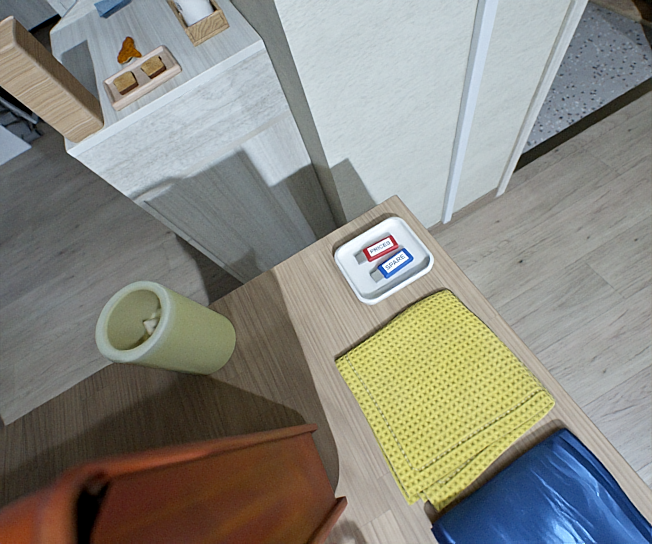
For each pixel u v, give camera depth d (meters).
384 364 0.340
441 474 0.290
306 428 0.272
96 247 1.822
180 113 0.692
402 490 0.296
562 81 1.571
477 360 0.322
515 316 1.182
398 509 0.292
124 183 0.754
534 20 0.721
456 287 0.363
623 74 1.509
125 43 0.757
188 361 0.329
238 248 1.140
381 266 0.381
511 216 1.344
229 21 0.712
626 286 1.141
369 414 0.323
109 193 1.992
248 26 0.685
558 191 1.343
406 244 0.394
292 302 0.401
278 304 0.404
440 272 0.374
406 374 0.331
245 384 0.371
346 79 0.611
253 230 1.103
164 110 0.672
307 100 0.606
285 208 1.093
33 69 0.532
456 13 0.613
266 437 0.195
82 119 0.620
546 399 0.292
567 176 1.362
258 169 0.909
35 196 2.152
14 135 2.310
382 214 0.424
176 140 0.733
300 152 0.934
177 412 0.376
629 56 1.543
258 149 0.857
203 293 1.531
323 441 0.329
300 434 0.277
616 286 1.148
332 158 0.756
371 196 0.956
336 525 0.297
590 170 1.350
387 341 0.348
